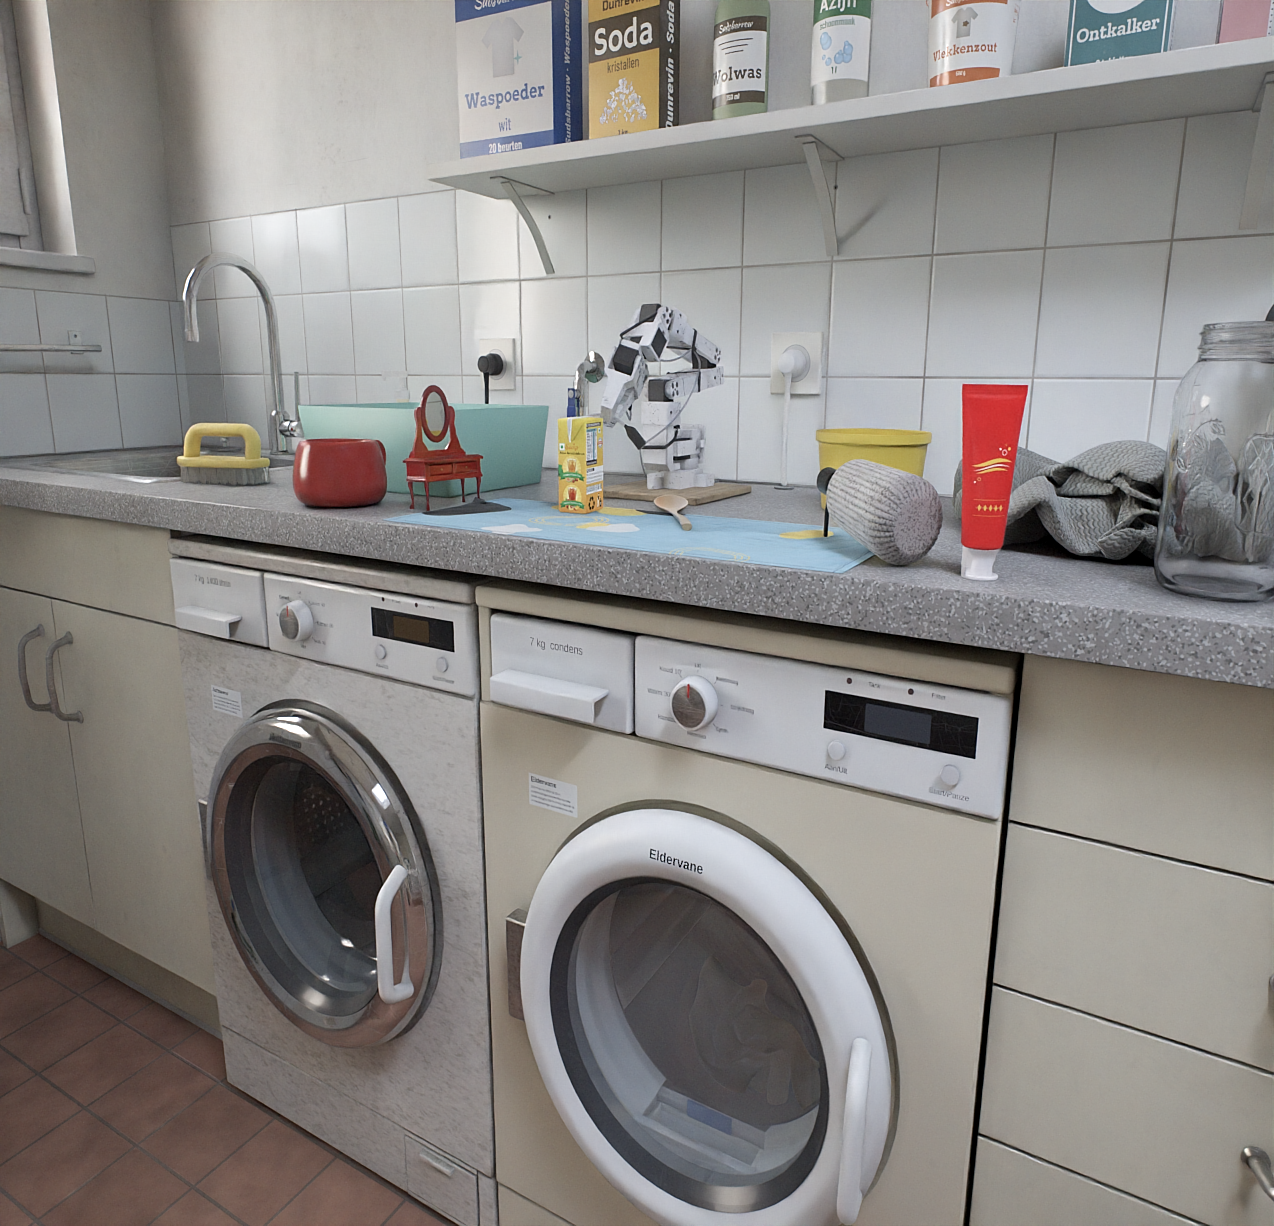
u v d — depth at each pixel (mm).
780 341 1388
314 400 1947
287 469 1631
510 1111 1163
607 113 1343
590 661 962
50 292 1875
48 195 1930
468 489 1297
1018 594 714
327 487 1134
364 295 1818
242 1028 1459
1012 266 1213
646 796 961
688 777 929
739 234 1398
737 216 1394
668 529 1008
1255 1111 721
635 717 946
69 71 1867
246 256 1974
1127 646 672
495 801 1076
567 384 1609
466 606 1045
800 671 839
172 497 1255
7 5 1862
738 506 1199
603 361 1562
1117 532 816
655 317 1213
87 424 1968
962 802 783
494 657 1031
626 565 886
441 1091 1228
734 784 902
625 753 965
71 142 1885
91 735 1557
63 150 1874
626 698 947
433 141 1669
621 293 1521
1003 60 1073
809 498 1284
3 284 1801
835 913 880
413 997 1173
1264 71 925
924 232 1261
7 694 1689
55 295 1884
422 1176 1286
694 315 1460
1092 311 1174
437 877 1165
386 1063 1279
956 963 817
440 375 1755
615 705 955
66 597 1517
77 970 1829
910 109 1073
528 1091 1139
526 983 1040
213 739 1354
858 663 811
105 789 1566
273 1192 1334
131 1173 1364
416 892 1134
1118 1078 771
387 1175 1331
